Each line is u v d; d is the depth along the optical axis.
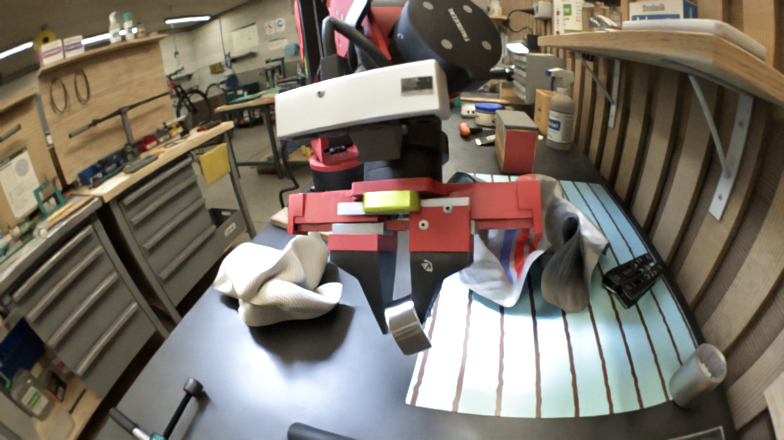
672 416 0.147
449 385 0.237
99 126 1.106
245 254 0.315
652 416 0.158
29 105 0.618
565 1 0.438
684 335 0.213
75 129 0.949
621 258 0.343
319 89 0.138
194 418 0.202
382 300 0.201
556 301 0.273
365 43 0.143
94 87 1.006
